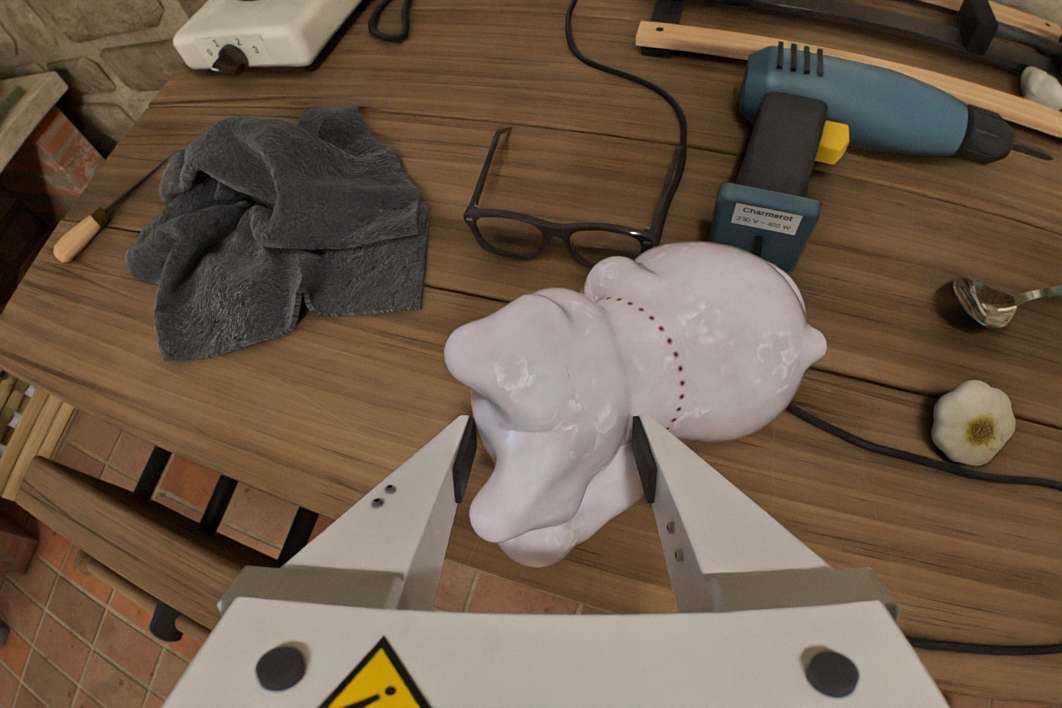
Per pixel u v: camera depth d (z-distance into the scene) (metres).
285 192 0.373
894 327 0.327
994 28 0.371
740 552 0.098
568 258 0.384
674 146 0.417
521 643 0.065
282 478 0.341
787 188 0.325
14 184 1.373
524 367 0.139
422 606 0.106
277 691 0.057
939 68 0.426
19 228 1.514
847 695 0.053
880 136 0.356
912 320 0.327
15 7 0.923
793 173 0.330
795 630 0.063
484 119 0.461
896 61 0.436
